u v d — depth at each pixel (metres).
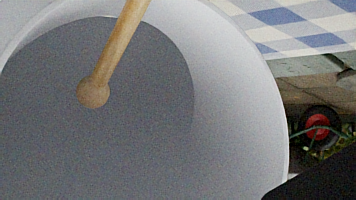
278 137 0.171
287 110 4.460
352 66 0.391
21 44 0.161
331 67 0.398
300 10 0.287
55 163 0.241
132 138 0.255
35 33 0.163
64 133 0.254
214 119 0.207
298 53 0.366
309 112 4.122
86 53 0.273
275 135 0.172
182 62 0.251
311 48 0.352
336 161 0.100
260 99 0.177
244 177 0.185
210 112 0.208
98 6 0.167
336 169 0.099
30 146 0.238
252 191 0.178
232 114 0.194
